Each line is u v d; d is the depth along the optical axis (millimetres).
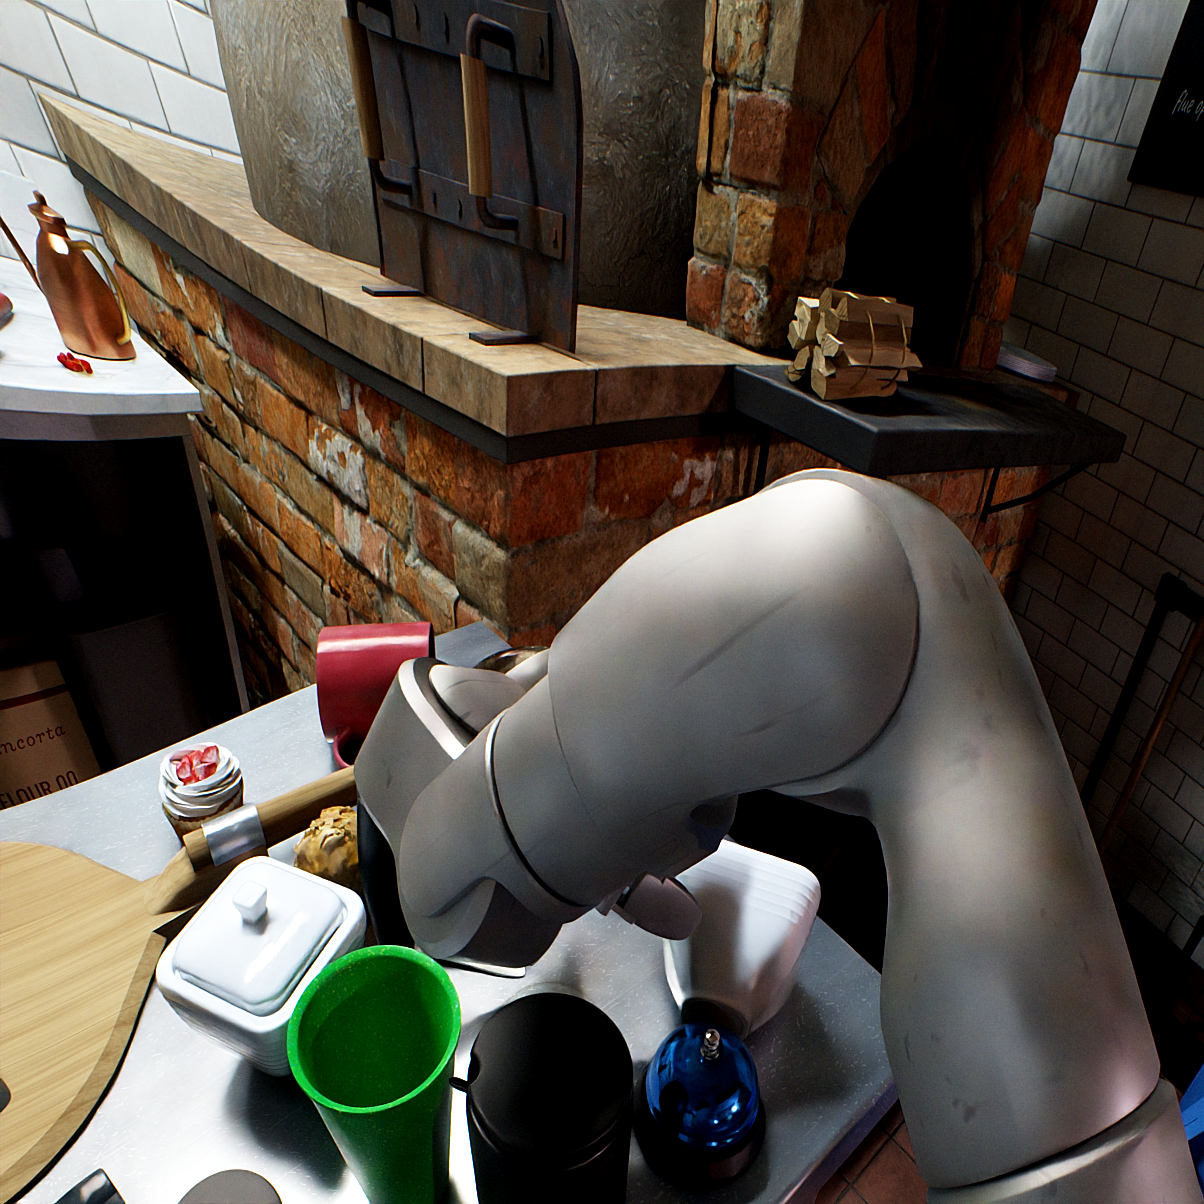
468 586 913
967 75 976
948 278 1280
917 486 1393
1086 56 1467
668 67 902
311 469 1124
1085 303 1632
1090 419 1393
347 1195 398
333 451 1050
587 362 774
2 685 1341
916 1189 1604
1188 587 1729
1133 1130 153
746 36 805
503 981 505
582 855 219
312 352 966
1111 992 154
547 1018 372
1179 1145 160
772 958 455
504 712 233
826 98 827
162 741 1499
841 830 2225
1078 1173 152
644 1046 495
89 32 1401
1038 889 154
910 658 164
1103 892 160
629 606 189
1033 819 157
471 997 492
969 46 957
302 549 1285
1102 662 1977
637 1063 487
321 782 529
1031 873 155
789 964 463
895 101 908
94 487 1625
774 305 944
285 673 1618
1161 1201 153
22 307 1252
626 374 794
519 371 707
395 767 252
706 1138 430
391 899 456
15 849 478
